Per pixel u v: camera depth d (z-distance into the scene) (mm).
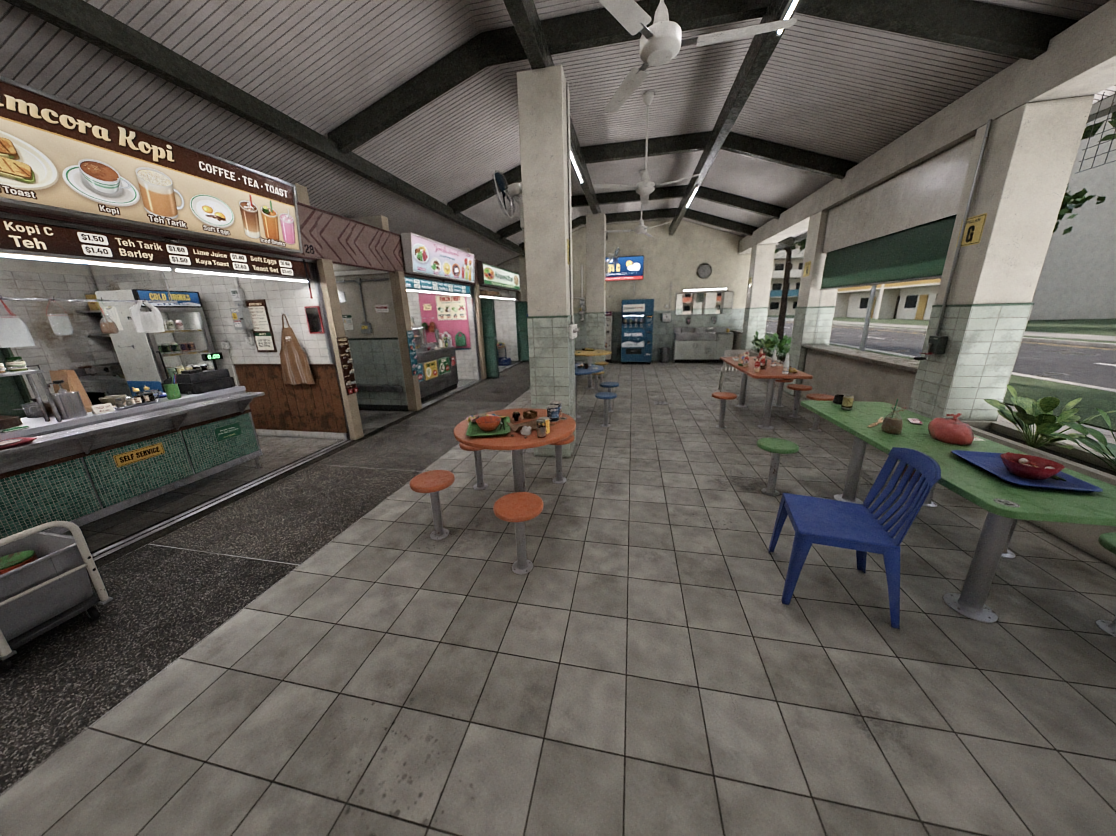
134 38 2165
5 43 2122
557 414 2667
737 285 9960
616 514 2778
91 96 2558
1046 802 1124
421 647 1711
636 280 10455
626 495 3058
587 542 2452
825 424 4716
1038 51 2510
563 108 3076
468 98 3870
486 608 1926
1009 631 1705
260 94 2990
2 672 1647
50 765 1293
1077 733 1299
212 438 3390
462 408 6052
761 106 4264
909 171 3843
